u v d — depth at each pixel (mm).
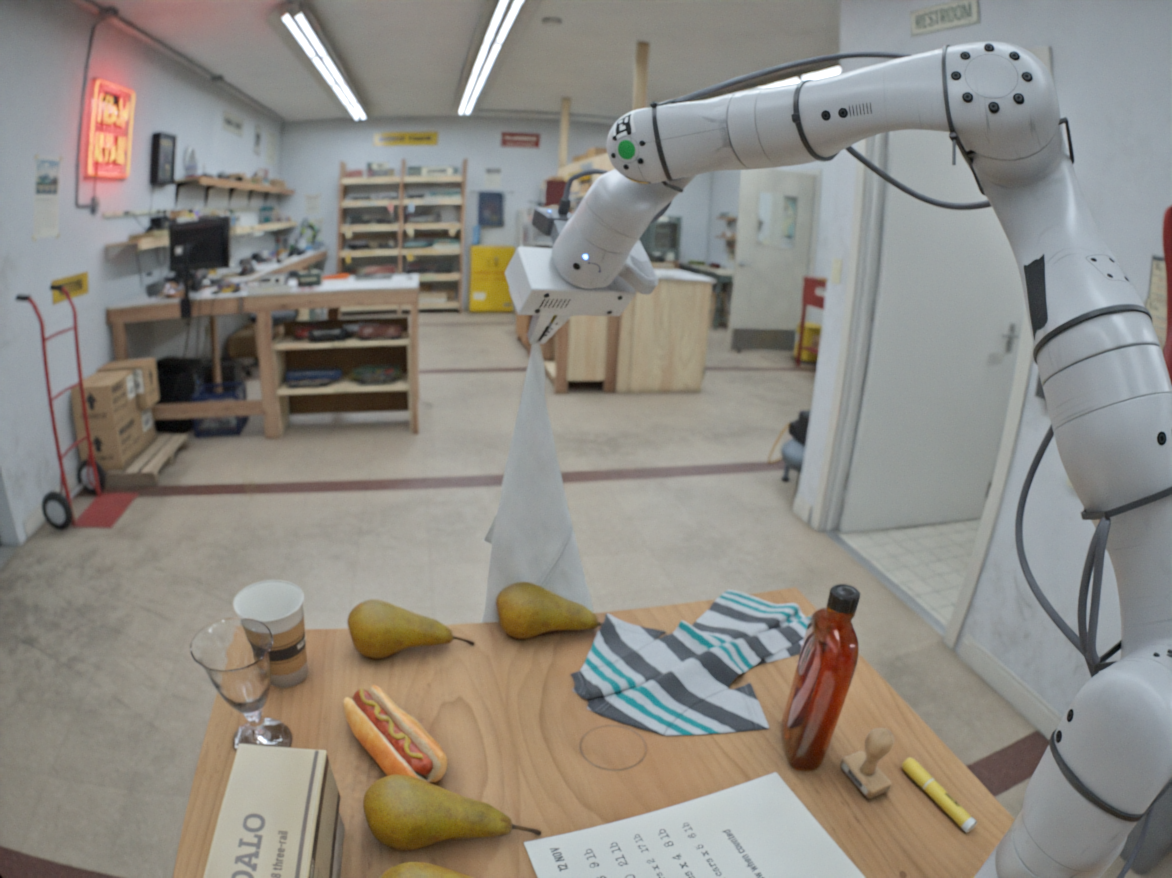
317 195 8002
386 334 3802
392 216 8274
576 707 732
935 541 2933
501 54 4548
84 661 1604
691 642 846
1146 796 223
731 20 3549
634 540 2864
